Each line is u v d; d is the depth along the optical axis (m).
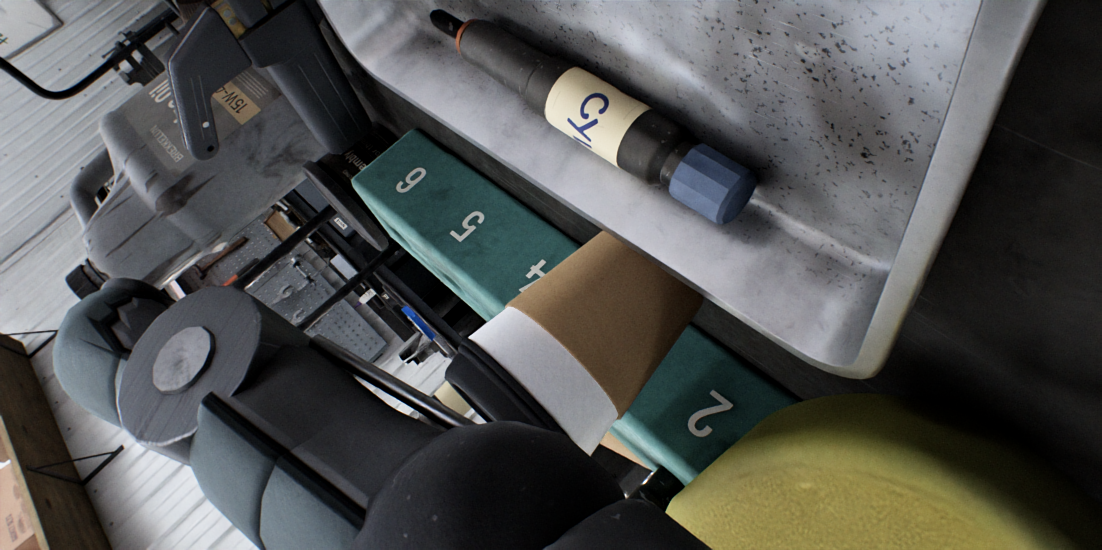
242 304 0.073
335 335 3.198
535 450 0.054
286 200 2.737
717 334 0.315
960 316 0.173
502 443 0.054
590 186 0.225
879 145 0.147
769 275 0.189
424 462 0.054
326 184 0.495
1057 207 0.125
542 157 0.239
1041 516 0.156
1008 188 0.132
